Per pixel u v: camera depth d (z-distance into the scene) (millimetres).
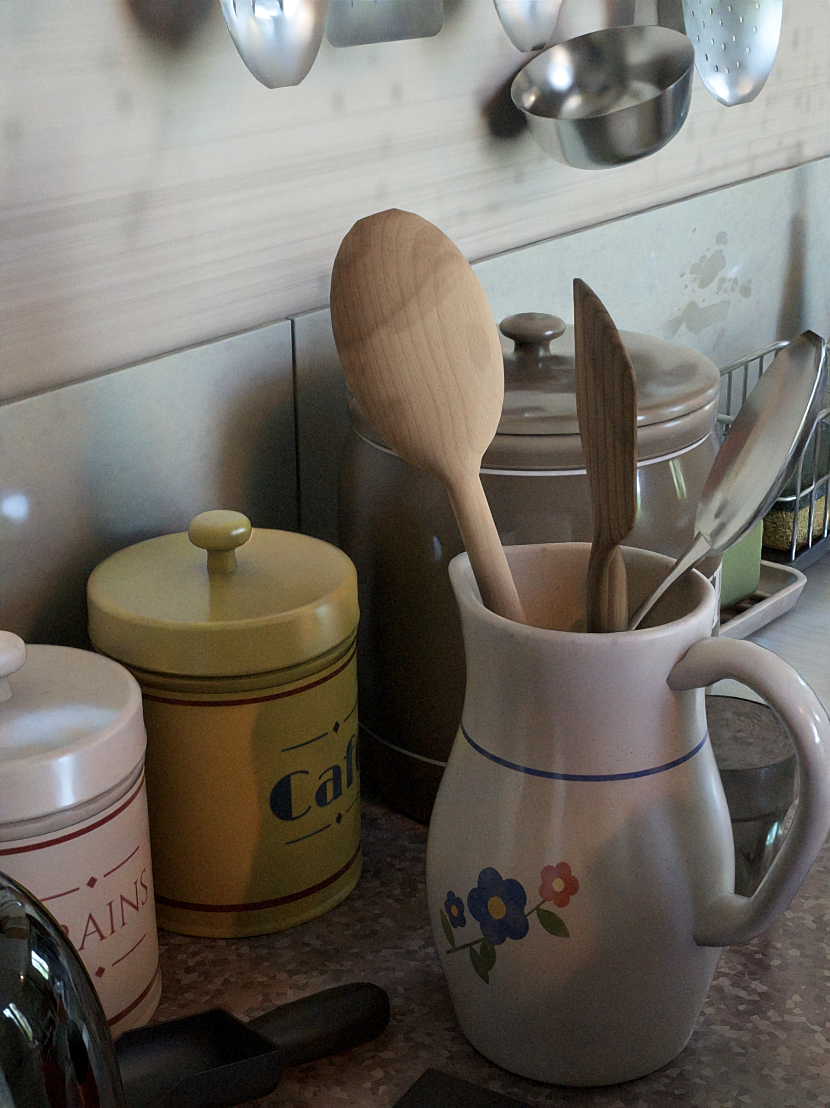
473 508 510
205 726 573
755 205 1020
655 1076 531
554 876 492
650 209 926
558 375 638
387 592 642
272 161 679
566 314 873
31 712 522
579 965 497
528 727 489
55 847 508
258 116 667
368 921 612
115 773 517
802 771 471
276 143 679
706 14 856
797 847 479
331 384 730
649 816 492
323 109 697
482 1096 513
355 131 716
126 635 570
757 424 519
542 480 607
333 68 697
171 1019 525
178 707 572
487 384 510
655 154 923
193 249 654
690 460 632
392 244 506
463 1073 534
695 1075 532
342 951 595
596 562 463
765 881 491
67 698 532
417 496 621
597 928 493
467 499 510
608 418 426
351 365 514
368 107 720
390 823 676
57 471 613
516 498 608
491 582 512
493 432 512
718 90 864
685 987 513
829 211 1109
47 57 578
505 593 513
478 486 512
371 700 669
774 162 1042
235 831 588
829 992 571
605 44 810
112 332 629
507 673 486
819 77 1068
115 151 611
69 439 615
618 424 418
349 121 712
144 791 544
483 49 777
